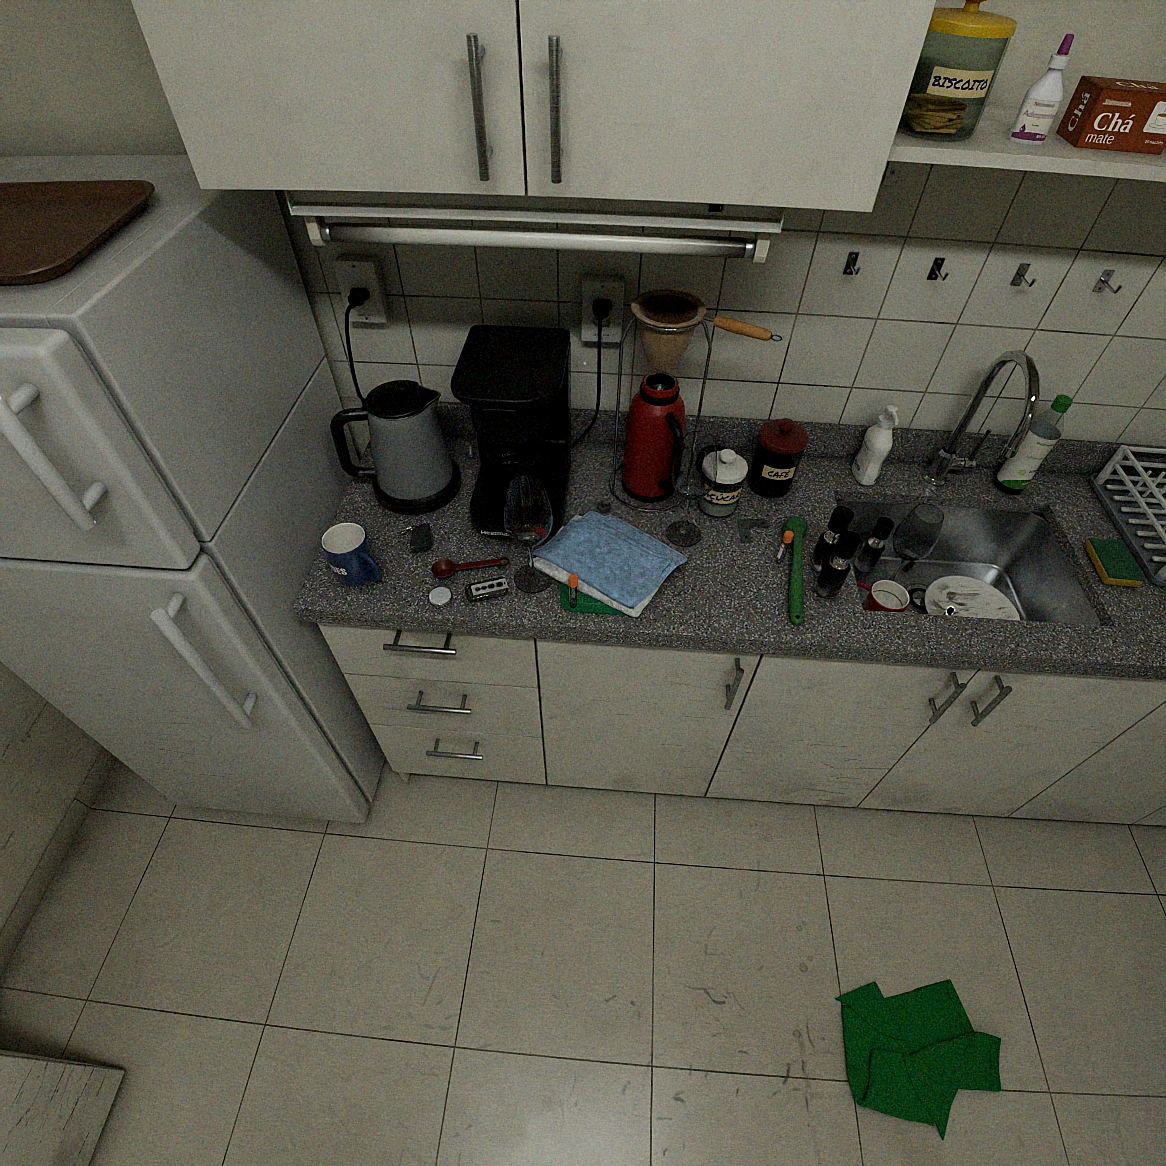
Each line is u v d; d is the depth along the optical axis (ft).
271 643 3.903
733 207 2.650
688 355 4.240
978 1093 4.571
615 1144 4.398
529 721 4.797
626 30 2.134
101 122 3.426
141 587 3.199
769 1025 4.862
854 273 3.606
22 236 2.729
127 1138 4.353
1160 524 4.193
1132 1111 4.475
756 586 3.921
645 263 3.805
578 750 5.105
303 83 2.316
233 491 3.387
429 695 4.618
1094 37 2.829
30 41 3.146
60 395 2.312
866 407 4.425
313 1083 4.597
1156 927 5.276
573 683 4.334
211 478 3.190
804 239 3.625
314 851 5.670
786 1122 4.477
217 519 3.264
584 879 5.548
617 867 5.615
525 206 2.712
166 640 3.570
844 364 4.194
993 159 2.597
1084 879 5.538
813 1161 4.334
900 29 2.065
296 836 5.752
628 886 5.514
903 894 5.472
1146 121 2.561
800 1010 4.925
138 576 3.134
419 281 3.995
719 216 2.678
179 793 5.505
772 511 4.342
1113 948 5.180
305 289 4.107
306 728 4.423
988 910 5.384
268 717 4.203
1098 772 4.757
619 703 4.490
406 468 4.061
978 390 4.000
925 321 3.925
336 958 5.131
